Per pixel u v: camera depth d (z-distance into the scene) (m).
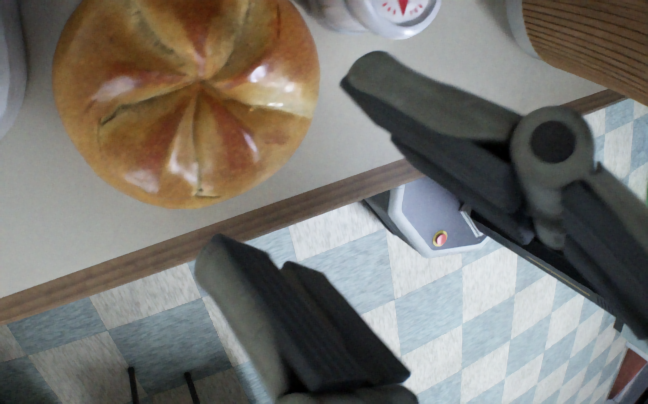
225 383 1.383
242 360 1.376
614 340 2.722
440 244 1.169
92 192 0.181
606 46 0.170
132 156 0.146
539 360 2.213
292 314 0.094
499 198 0.084
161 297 1.190
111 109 0.141
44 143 0.165
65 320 1.090
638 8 0.140
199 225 0.207
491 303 1.799
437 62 0.228
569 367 2.471
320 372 0.080
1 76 0.116
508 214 0.100
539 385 2.354
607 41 0.167
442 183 0.124
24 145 0.161
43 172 0.168
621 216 0.061
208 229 0.209
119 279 0.199
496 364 2.011
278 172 0.214
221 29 0.142
